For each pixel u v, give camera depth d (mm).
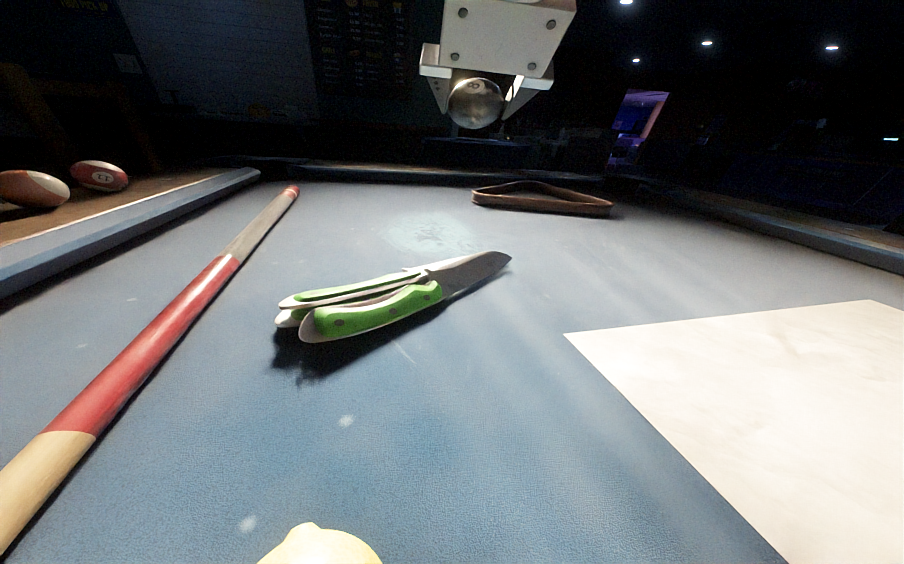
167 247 375
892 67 5998
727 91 6937
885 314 335
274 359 217
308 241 422
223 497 138
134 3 1754
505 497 145
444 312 284
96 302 264
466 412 187
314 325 222
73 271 309
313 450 160
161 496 137
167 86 2022
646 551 130
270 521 131
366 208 596
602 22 4700
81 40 1855
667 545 132
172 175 593
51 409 171
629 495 150
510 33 213
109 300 268
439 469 155
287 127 2308
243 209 538
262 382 197
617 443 174
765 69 6285
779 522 142
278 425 171
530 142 5010
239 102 2132
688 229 608
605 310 306
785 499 152
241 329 244
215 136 2286
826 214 4129
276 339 236
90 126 1812
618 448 172
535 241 483
